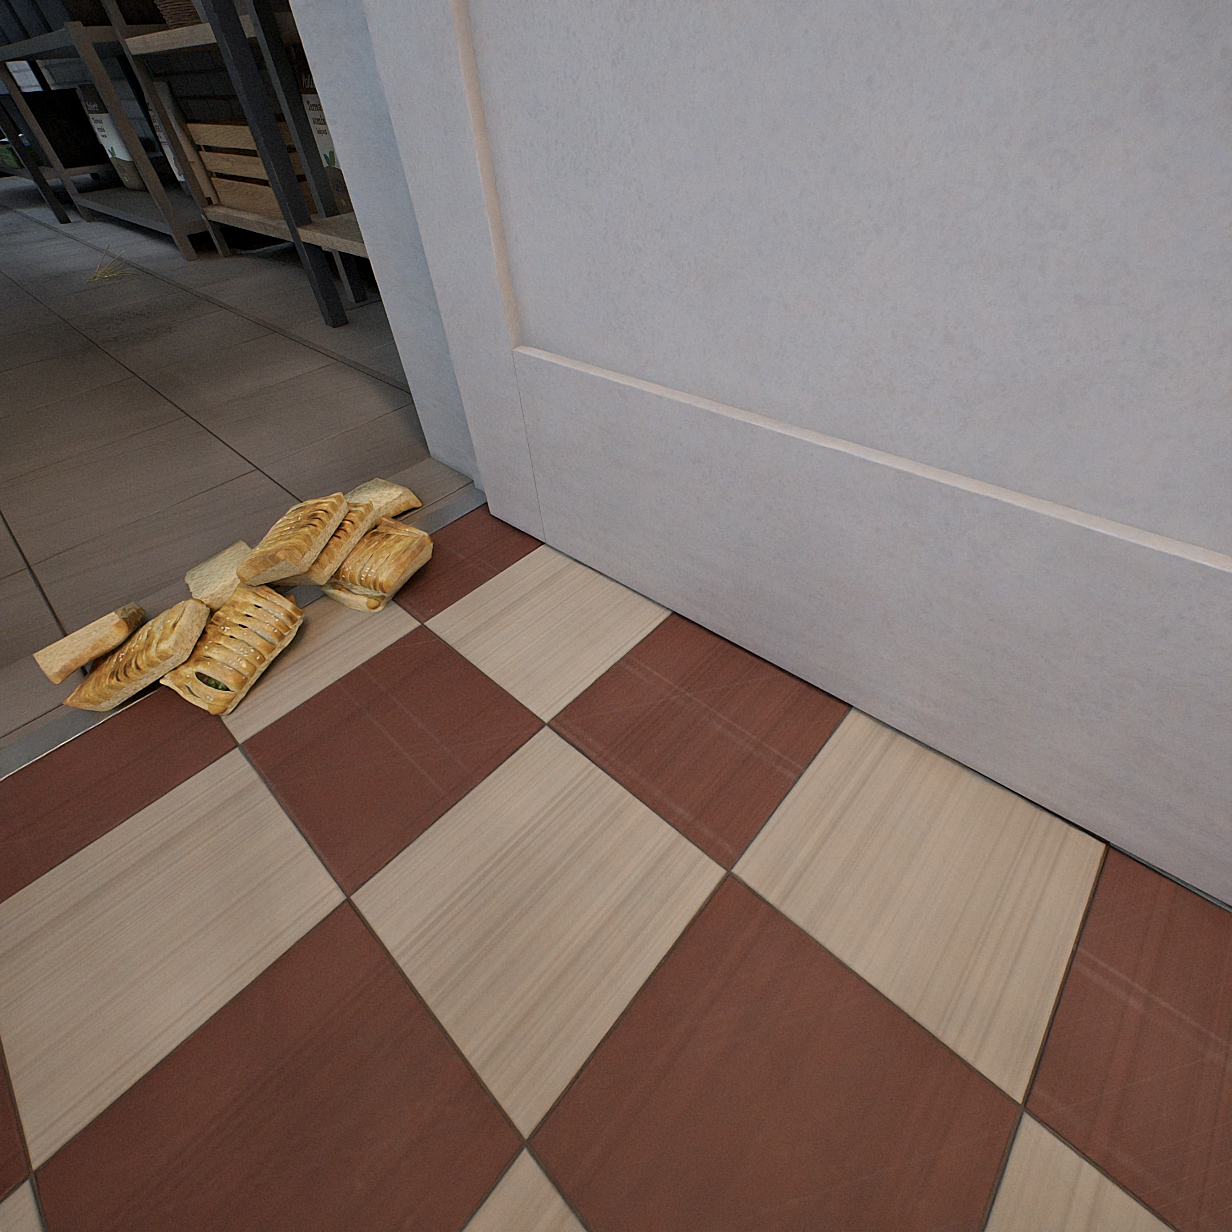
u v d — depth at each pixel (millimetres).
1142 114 227
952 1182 304
